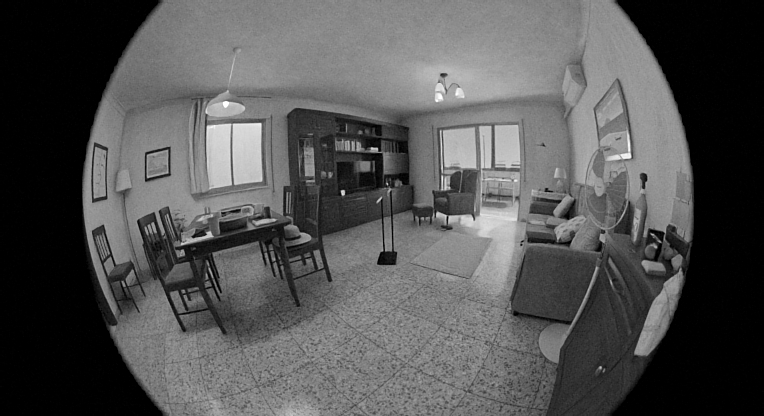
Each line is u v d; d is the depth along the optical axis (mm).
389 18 1155
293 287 1336
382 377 768
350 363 864
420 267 2055
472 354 854
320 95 2928
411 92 3097
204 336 731
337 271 2015
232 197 2306
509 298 1308
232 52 1066
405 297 1538
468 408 492
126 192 738
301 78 2165
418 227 3528
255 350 814
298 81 2236
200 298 1133
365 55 1819
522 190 3314
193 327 752
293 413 451
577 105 1538
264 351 831
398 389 682
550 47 1015
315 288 1668
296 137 2696
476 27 1145
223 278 1595
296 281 1765
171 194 1490
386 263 2150
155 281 996
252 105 2294
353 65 2041
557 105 2394
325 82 2444
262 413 379
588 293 572
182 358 411
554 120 2539
